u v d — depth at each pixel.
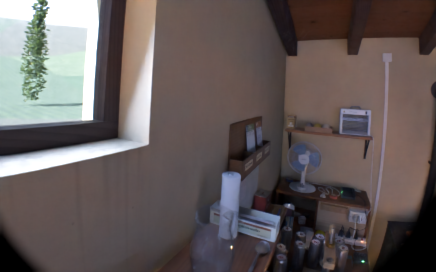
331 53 1.843
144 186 0.489
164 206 0.552
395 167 1.555
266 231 0.646
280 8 1.353
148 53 0.512
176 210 0.599
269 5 1.344
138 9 0.536
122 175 0.434
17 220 0.260
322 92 1.868
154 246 0.519
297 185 1.728
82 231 0.352
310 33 1.821
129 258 0.446
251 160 0.969
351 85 1.755
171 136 0.573
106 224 0.397
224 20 0.834
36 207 0.287
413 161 1.489
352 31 1.433
